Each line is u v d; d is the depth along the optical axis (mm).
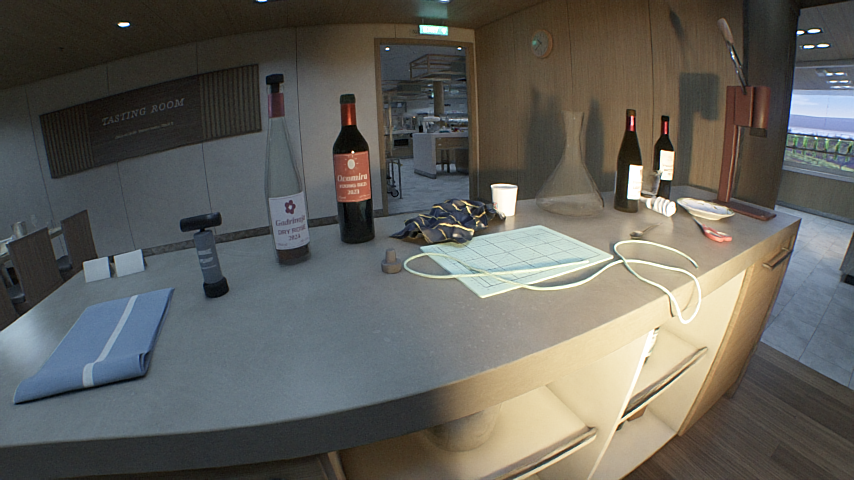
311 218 4112
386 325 423
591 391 675
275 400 295
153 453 233
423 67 7192
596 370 658
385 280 544
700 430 1025
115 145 2883
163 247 3507
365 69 3742
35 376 242
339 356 365
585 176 2853
